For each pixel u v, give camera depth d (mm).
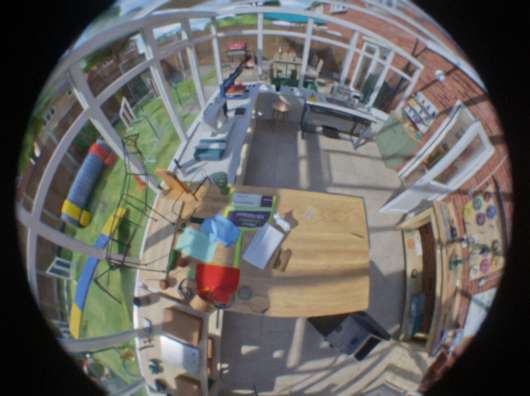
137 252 1610
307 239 890
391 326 1174
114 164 2310
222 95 1720
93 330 745
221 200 988
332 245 873
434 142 1273
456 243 791
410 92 1450
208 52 3874
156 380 337
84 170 1621
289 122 2711
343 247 866
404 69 1274
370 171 2276
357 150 2478
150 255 789
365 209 1963
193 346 588
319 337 1255
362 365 943
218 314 1196
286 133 2560
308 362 1094
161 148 2421
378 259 1646
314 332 1290
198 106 3021
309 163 2275
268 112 2623
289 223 850
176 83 4006
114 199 1944
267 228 852
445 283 623
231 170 1212
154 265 765
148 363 431
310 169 2225
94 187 2056
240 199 971
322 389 820
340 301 721
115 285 1336
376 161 2396
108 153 2219
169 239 845
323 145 2468
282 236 834
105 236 1400
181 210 950
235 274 790
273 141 2458
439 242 914
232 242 867
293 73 4138
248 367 1071
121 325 1056
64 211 1126
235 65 4161
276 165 2237
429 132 1293
